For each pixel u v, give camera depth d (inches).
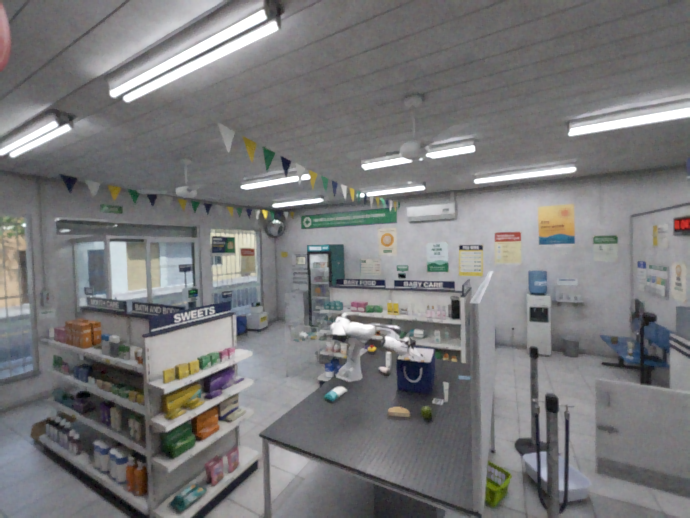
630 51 65.73
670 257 138.64
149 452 76.97
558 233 196.65
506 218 210.60
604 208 185.32
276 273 311.25
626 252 181.18
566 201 194.17
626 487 87.35
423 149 80.83
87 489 92.43
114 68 66.47
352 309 150.77
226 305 98.94
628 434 82.07
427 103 86.92
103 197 177.87
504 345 213.10
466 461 58.96
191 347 88.02
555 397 68.96
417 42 60.86
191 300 213.10
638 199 177.82
